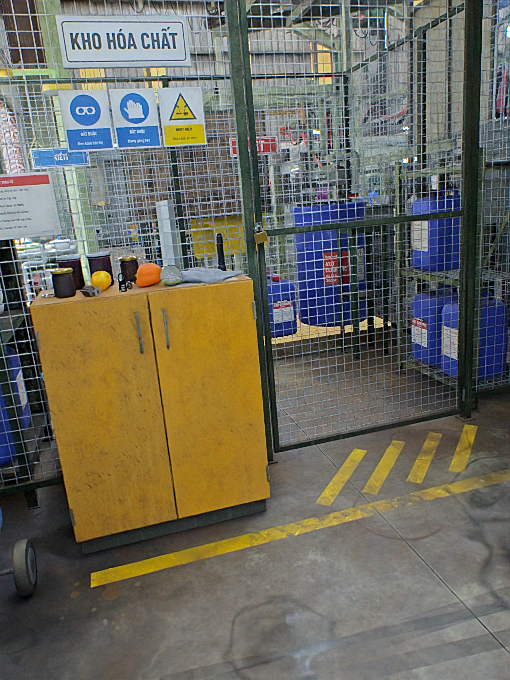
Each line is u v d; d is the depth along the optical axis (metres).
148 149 3.969
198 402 1.766
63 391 1.632
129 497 1.775
